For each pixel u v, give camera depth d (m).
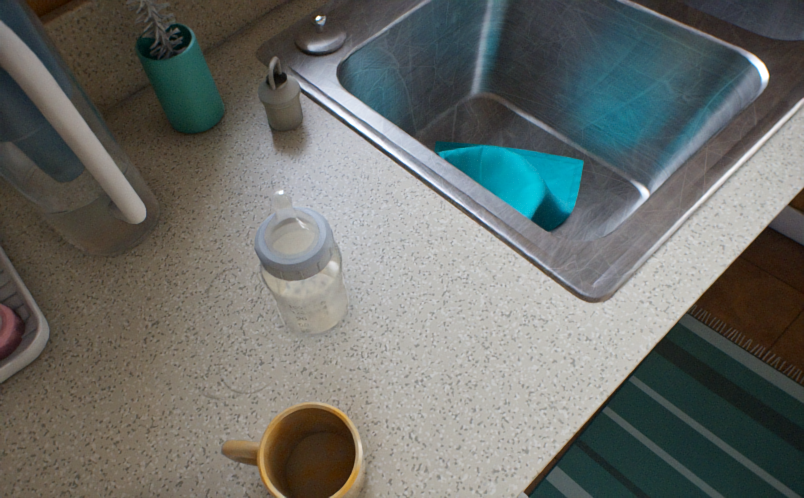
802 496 1.141
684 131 0.597
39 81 0.270
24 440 0.385
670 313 0.391
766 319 1.341
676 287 0.401
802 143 0.455
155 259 0.454
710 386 1.267
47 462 0.376
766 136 0.458
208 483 0.359
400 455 0.358
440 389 0.378
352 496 0.316
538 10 0.644
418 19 0.602
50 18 0.462
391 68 0.624
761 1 0.747
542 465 0.347
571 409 0.363
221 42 0.586
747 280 1.397
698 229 0.423
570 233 0.656
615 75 0.619
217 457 0.367
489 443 0.357
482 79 0.764
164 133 0.528
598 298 0.398
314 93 0.532
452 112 0.774
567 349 0.384
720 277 1.407
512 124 0.753
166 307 0.430
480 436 0.359
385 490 0.348
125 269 0.451
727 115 0.539
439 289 0.417
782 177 0.440
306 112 0.526
